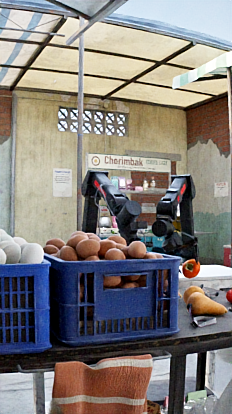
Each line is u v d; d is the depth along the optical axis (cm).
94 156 564.7
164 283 103.9
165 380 206.6
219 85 591.9
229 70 354.3
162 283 100.0
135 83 608.4
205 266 214.6
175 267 100.4
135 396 89.6
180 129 737.2
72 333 92.1
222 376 272.0
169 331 100.0
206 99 680.7
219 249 658.5
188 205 187.6
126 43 451.5
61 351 90.1
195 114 715.0
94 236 116.2
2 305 85.0
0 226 615.0
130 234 149.3
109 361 88.7
